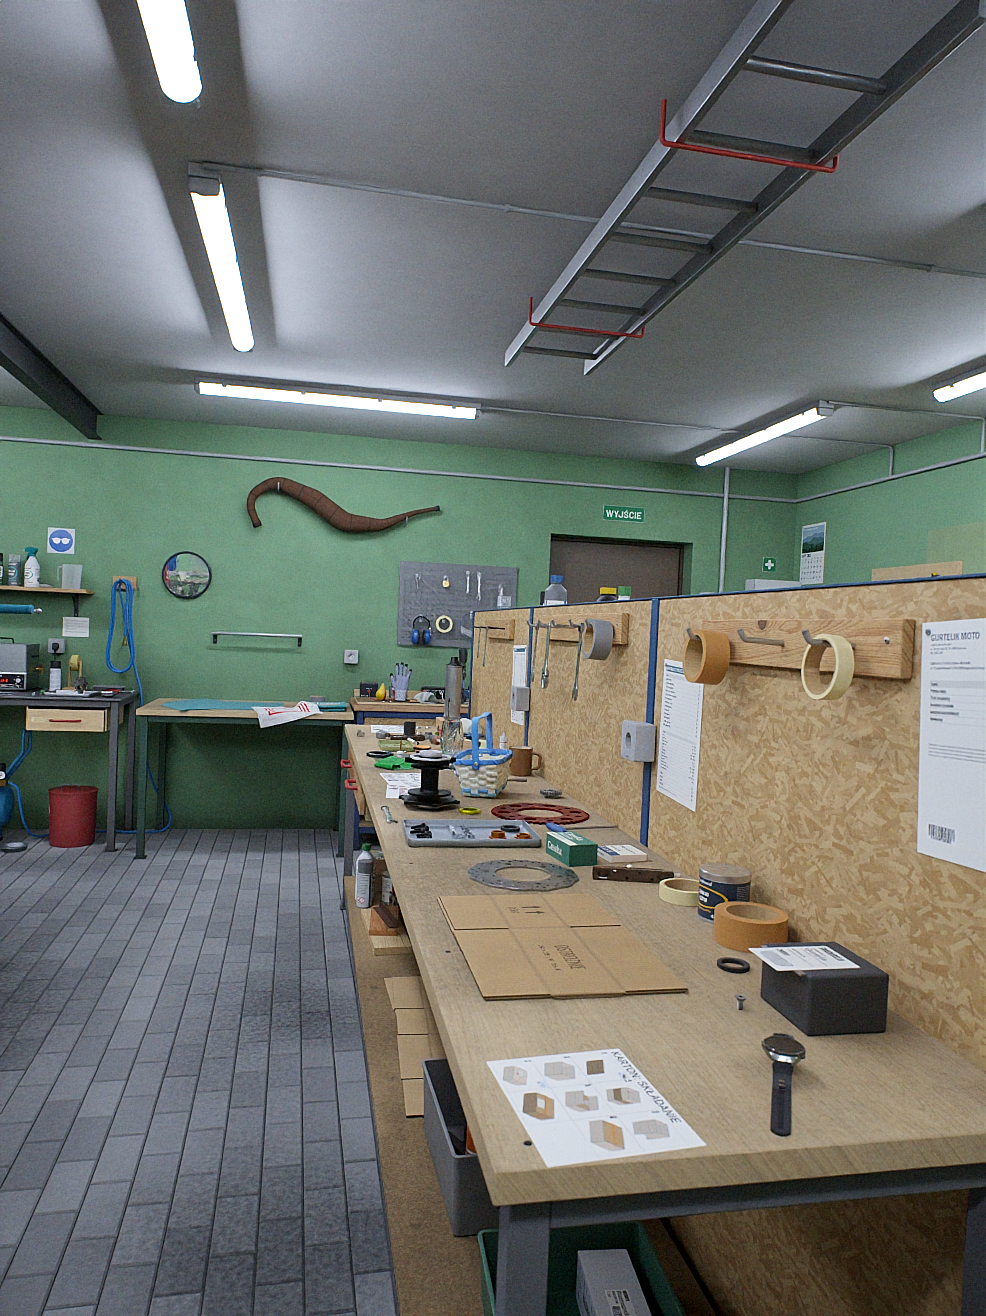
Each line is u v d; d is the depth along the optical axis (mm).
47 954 3557
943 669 1127
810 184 2418
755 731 1596
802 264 2929
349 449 5887
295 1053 2835
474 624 4375
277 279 3256
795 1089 967
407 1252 1722
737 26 1810
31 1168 2190
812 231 2693
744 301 3270
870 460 5697
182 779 5755
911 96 2014
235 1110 2488
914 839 1171
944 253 2802
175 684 5724
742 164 2332
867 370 4020
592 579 6429
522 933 1407
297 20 1850
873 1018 1114
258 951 3692
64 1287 1809
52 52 1992
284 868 4952
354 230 2824
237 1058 2787
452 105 2126
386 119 2197
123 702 5255
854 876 1295
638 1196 846
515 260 2998
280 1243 1964
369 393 4777
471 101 2107
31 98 2174
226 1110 2485
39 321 3847
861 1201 1251
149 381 4752
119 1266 1877
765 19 1663
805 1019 1102
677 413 4935
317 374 4476
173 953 3636
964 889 1079
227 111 2193
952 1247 1077
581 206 2599
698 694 1831
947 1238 1085
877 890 1242
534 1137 852
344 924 4078
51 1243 1932
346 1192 2159
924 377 4086
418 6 1793
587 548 6417
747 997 1212
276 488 5713
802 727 1445
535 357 4044
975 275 2918
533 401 4815
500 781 2560
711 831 1753
